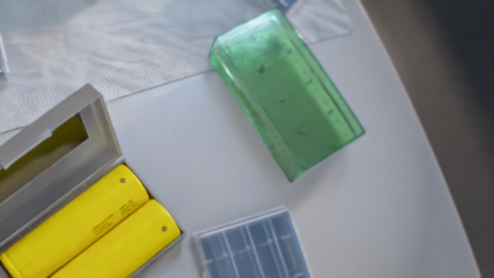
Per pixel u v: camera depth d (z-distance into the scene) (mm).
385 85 413
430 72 1396
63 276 354
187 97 412
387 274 377
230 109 409
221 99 411
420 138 402
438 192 392
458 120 1361
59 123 329
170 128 406
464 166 1329
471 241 1279
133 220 363
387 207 389
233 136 404
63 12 430
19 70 418
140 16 428
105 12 429
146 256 360
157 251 364
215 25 426
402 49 1413
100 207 362
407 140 402
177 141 404
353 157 399
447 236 383
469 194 1310
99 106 349
